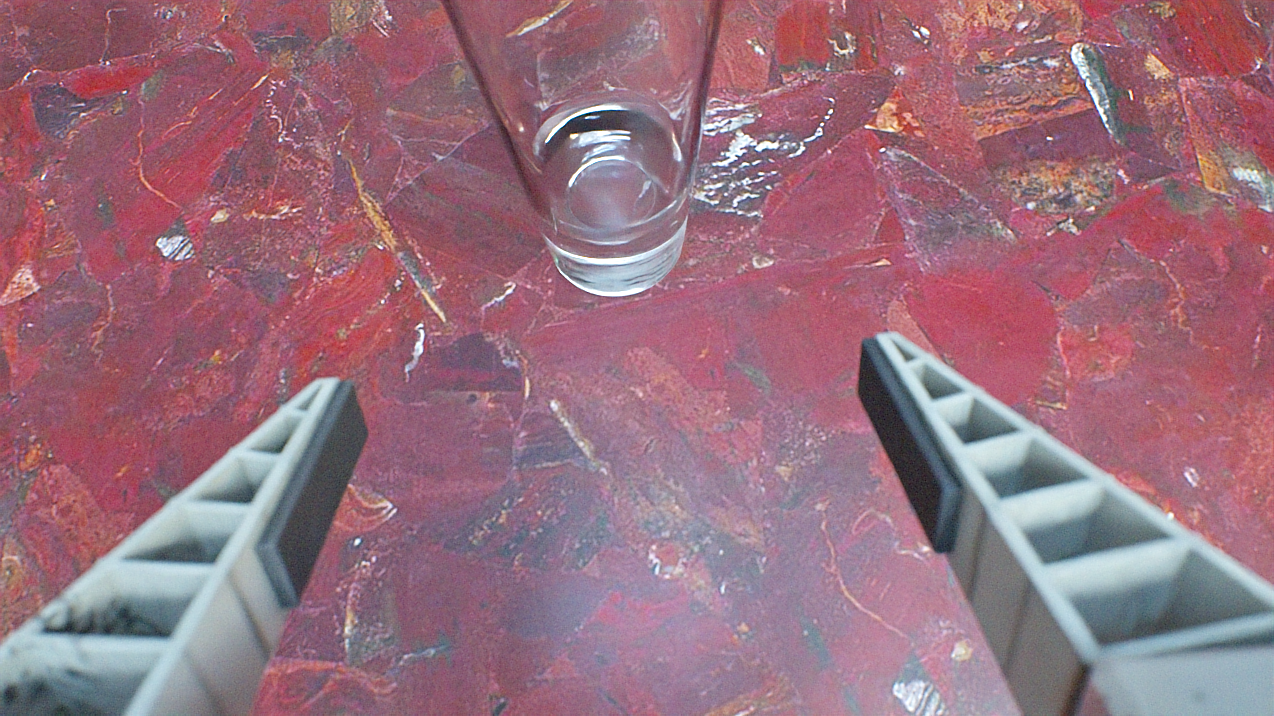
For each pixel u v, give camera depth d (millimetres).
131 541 83
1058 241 248
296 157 265
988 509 79
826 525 219
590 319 242
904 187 256
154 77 278
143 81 278
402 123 269
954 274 245
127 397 237
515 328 242
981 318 239
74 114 274
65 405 237
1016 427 91
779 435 228
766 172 259
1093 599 74
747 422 230
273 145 267
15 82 279
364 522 222
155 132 270
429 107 271
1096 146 259
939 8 281
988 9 280
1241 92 265
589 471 226
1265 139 259
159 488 227
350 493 225
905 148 261
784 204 255
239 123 271
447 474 226
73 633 77
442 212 257
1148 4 279
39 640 72
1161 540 76
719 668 207
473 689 206
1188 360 233
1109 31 275
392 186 261
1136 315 238
